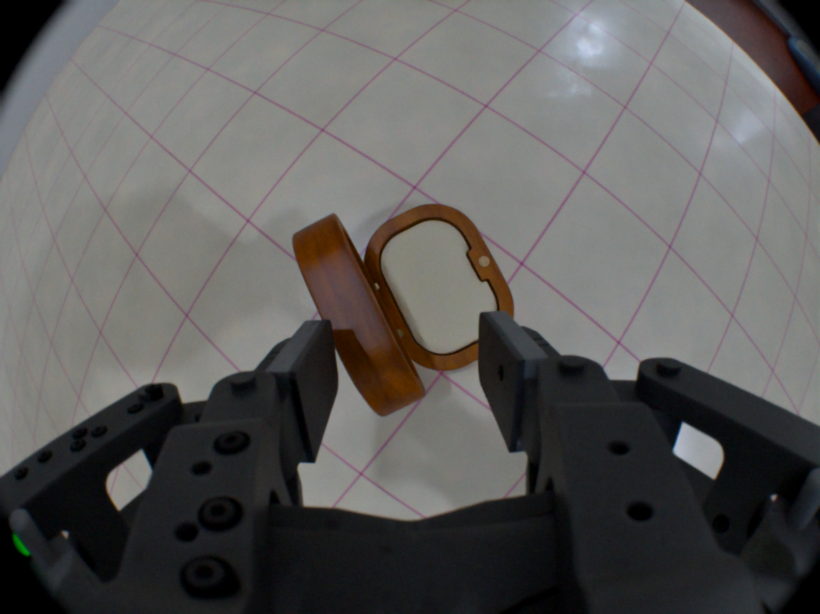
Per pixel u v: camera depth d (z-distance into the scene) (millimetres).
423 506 181
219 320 194
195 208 201
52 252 209
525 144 194
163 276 198
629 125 193
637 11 203
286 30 211
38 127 234
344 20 209
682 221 187
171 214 202
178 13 226
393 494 182
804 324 175
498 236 191
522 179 193
